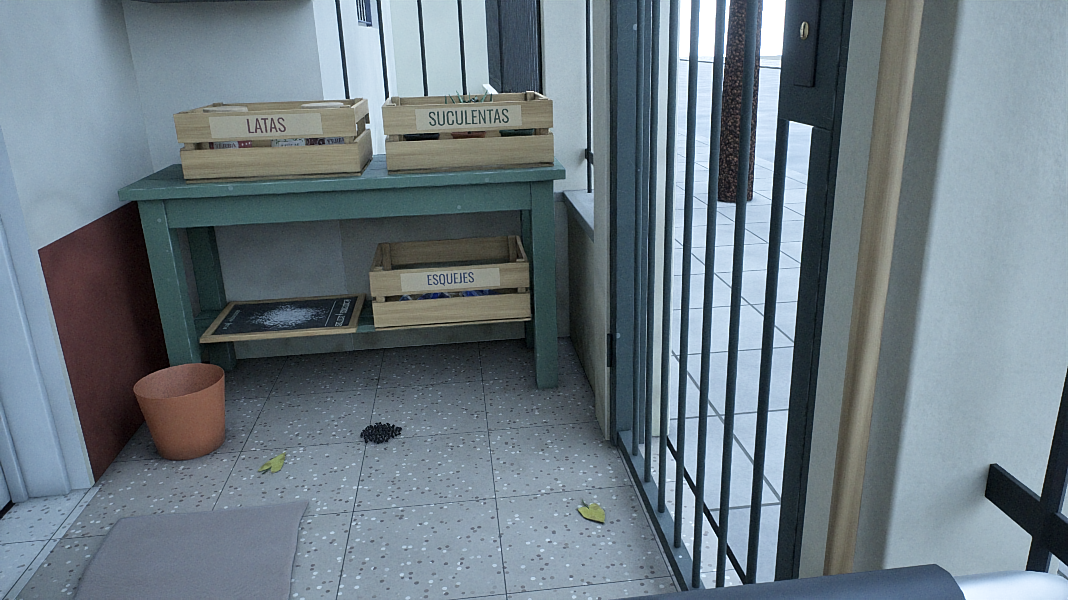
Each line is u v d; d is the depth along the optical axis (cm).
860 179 61.6
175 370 192.1
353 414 202.6
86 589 138.2
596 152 173.2
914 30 49.2
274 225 228.9
